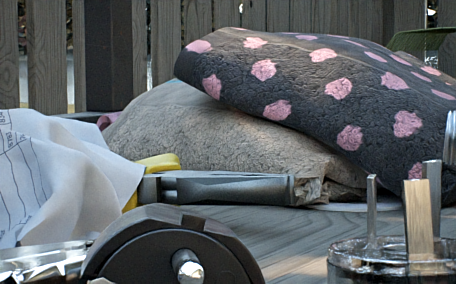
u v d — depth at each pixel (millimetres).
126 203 450
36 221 373
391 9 3355
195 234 221
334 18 2988
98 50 1033
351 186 518
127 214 237
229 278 222
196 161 536
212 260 221
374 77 507
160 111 574
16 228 388
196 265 203
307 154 506
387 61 531
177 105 568
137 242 220
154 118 572
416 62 637
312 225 460
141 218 221
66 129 448
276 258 391
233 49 534
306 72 515
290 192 430
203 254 221
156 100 590
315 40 537
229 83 521
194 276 202
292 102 509
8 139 408
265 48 533
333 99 503
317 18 2872
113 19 1026
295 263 381
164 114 568
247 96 517
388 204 505
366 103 498
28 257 275
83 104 1981
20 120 438
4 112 439
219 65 525
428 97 503
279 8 2672
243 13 2536
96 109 1038
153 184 449
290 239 428
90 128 493
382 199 522
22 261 269
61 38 1920
